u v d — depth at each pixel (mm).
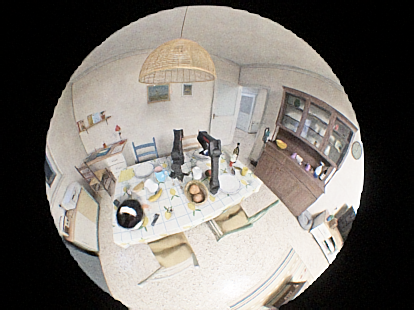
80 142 887
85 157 1095
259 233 1120
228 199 803
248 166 2414
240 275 640
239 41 562
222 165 1162
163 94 1554
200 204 685
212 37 570
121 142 1517
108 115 1156
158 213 648
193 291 466
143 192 774
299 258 527
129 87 1089
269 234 1077
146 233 505
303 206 1034
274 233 1072
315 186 833
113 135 1442
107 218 978
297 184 1163
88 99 610
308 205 934
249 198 1656
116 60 490
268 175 1758
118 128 1334
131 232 475
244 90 3733
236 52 963
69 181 489
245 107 4121
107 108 1057
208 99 2086
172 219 629
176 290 448
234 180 958
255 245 976
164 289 423
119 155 1318
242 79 1874
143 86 1238
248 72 1598
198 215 677
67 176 450
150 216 616
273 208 1454
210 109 2295
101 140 1318
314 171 1032
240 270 703
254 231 1158
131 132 1689
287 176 1348
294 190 1227
